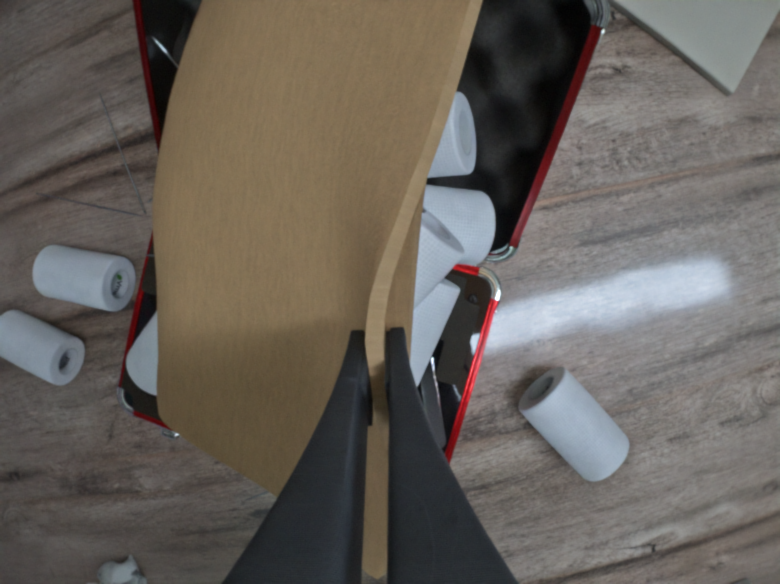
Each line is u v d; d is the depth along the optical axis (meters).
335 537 0.071
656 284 0.332
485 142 0.279
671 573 0.334
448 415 0.310
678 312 0.331
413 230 0.193
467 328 0.293
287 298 0.155
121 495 0.379
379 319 0.108
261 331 0.165
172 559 0.376
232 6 0.159
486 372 0.346
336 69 0.125
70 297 0.337
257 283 0.162
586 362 0.339
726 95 0.319
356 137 0.118
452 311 0.294
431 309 0.251
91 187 0.374
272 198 0.150
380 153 0.109
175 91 0.183
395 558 0.067
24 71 0.380
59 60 0.375
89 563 0.386
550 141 0.235
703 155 0.325
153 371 0.279
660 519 0.335
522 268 0.341
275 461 0.173
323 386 0.150
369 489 0.137
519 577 0.347
